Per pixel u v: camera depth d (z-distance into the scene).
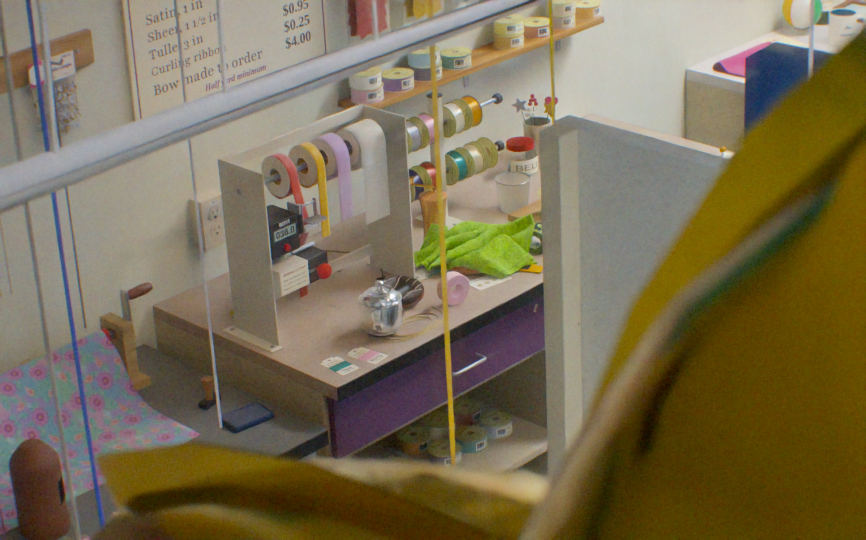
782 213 0.231
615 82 5.096
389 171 4.068
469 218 4.440
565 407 1.965
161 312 4.078
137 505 0.408
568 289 1.913
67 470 1.126
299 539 0.352
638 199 1.831
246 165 4.194
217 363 3.988
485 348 4.067
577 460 0.253
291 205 3.815
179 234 4.103
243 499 0.377
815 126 0.247
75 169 0.828
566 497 0.246
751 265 0.231
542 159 1.864
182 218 4.097
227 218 3.854
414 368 3.912
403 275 4.154
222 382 3.925
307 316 4.007
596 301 1.920
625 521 0.228
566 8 4.727
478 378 4.077
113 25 3.818
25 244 3.803
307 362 3.815
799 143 0.250
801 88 0.246
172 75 3.953
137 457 0.410
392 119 4.003
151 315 4.105
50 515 3.372
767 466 0.214
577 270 1.915
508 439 4.408
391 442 4.423
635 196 1.832
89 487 3.560
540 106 4.889
